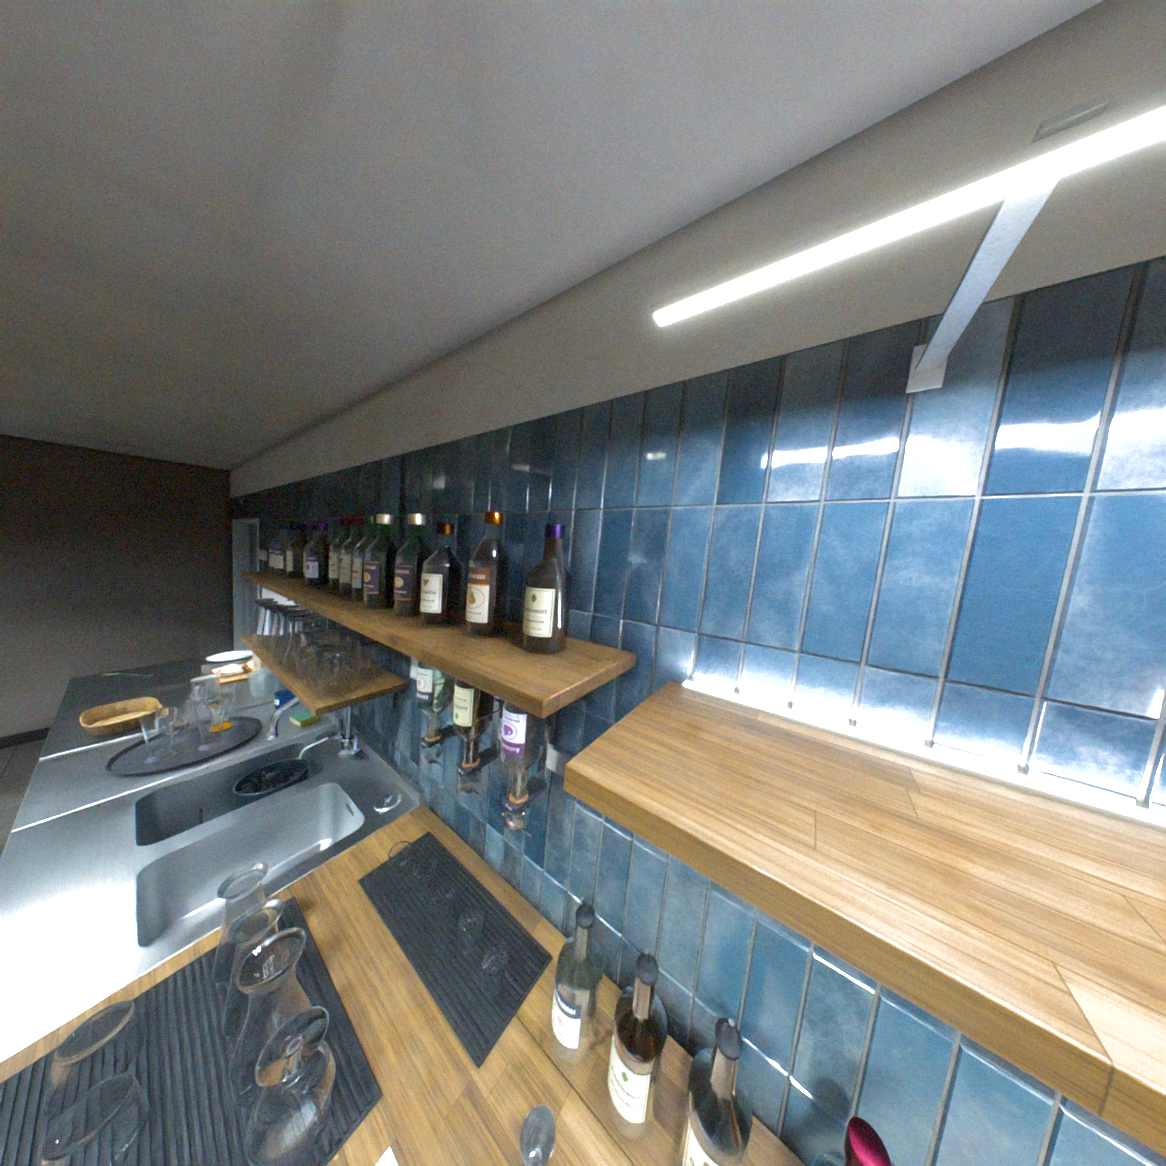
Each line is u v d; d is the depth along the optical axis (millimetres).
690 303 249
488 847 776
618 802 261
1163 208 256
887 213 182
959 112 316
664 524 500
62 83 356
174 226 518
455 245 523
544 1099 449
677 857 234
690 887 491
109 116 382
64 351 918
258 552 2020
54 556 2054
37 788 920
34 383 1146
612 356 546
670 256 485
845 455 373
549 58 318
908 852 222
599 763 297
